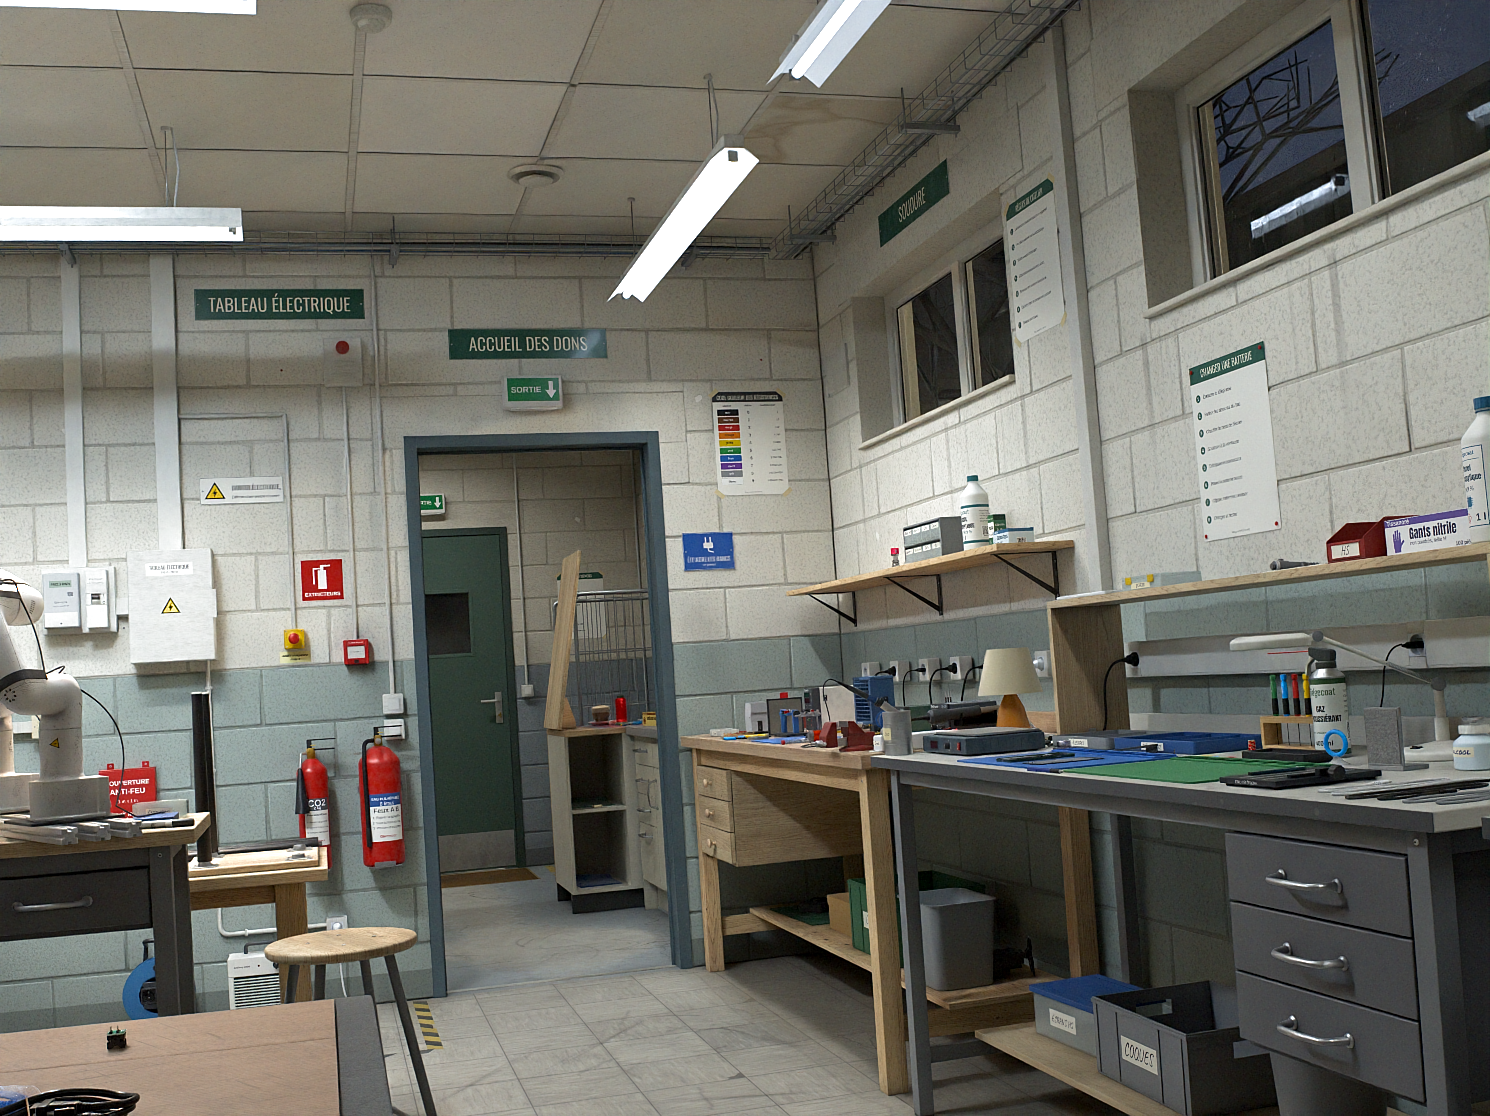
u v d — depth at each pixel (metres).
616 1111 3.861
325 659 5.444
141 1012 5.033
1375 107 3.114
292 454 5.475
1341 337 3.005
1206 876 3.561
